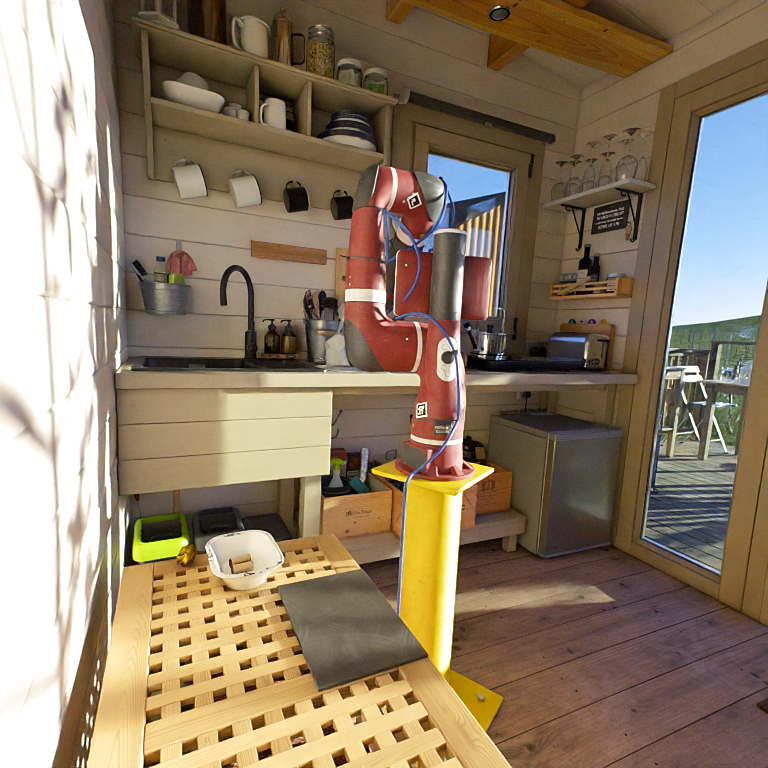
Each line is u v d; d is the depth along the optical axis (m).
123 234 1.715
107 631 1.150
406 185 1.144
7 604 0.432
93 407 0.924
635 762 1.195
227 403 1.456
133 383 1.309
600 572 2.117
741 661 1.597
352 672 0.752
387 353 1.158
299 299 2.057
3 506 0.416
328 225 2.068
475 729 0.668
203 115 1.609
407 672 0.767
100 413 1.019
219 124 1.671
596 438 2.181
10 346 0.435
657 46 2.081
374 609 0.918
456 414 1.145
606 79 2.430
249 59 1.633
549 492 2.112
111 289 1.278
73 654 0.727
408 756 0.622
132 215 1.744
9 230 0.440
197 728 0.649
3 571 0.416
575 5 1.860
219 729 0.652
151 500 1.913
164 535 1.638
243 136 1.764
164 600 0.930
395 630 0.859
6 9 0.461
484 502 2.227
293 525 2.168
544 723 1.291
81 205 0.835
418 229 1.252
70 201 0.736
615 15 2.055
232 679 0.736
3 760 0.435
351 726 0.663
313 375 1.533
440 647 1.208
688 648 1.641
